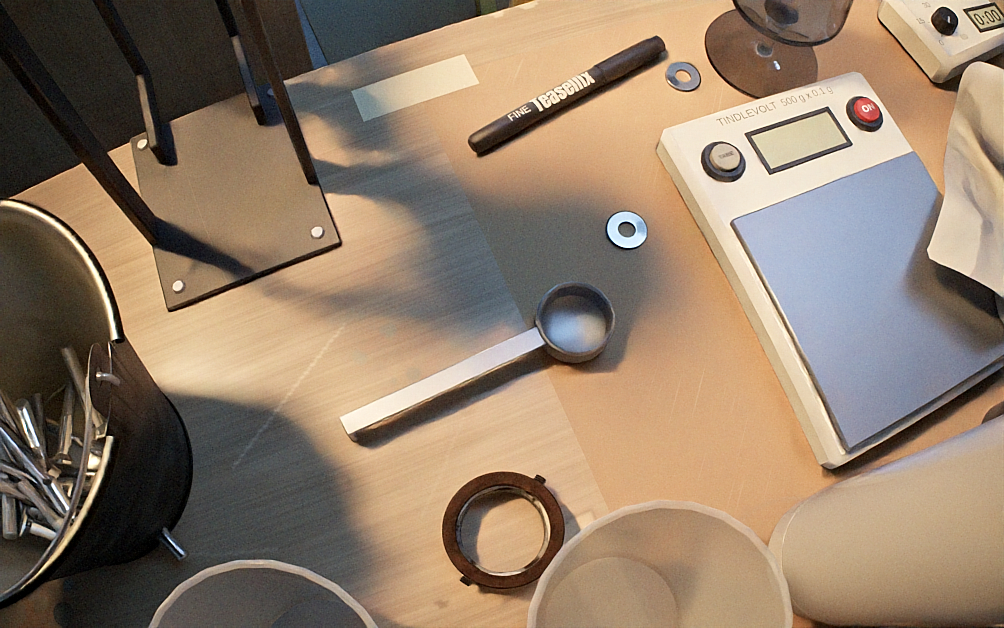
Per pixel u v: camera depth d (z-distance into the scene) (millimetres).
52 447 375
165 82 1094
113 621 347
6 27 246
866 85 424
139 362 304
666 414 384
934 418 379
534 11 473
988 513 173
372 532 365
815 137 410
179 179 429
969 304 369
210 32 1043
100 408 228
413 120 444
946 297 371
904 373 357
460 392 389
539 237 417
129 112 1116
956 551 187
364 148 438
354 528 366
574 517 367
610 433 381
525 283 408
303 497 371
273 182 427
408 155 436
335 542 364
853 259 379
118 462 251
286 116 363
